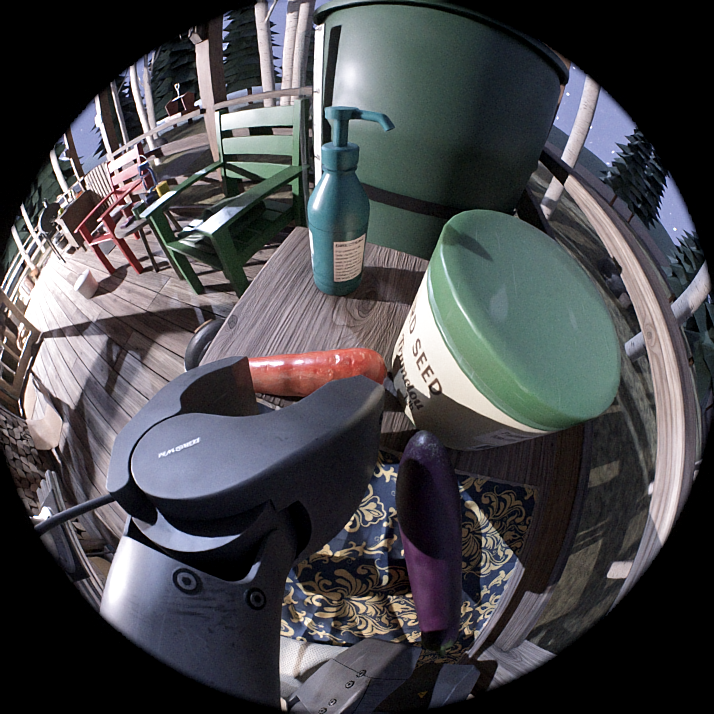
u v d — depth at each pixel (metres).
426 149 0.286
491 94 0.162
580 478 0.186
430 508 0.132
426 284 0.132
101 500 0.061
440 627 0.087
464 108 0.201
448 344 0.111
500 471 0.184
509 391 0.088
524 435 0.111
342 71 0.202
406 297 0.260
